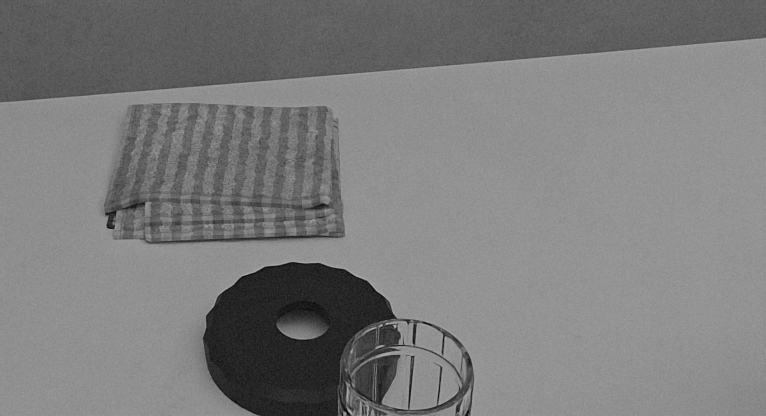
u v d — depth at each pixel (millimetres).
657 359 954
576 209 1103
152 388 896
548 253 1050
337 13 1367
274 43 1364
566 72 1294
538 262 1040
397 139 1174
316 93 1231
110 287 981
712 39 1514
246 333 911
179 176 1068
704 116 1242
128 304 966
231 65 1363
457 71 1282
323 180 1066
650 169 1161
